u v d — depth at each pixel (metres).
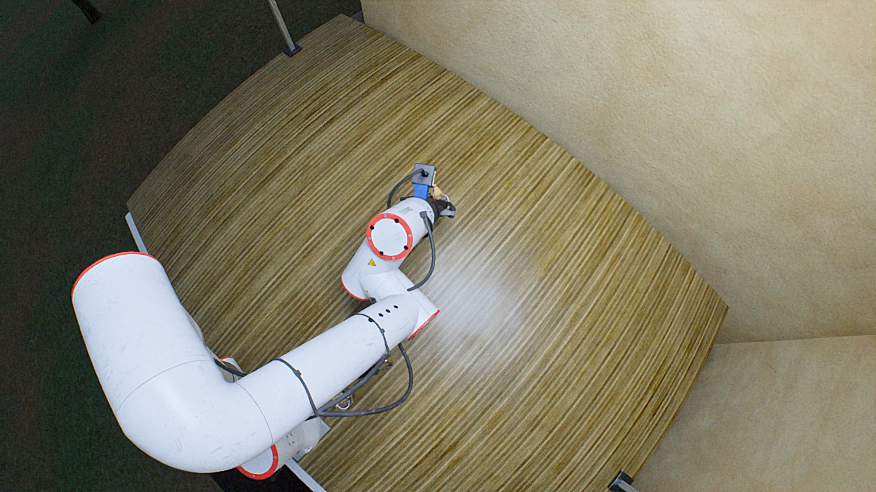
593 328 0.757
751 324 0.825
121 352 0.176
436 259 0.808
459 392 0.714
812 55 0.265
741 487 0.532
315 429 0.647
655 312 0.766
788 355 0.665
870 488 0.237
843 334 0.487
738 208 0.617
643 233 0.834
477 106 0.949
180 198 0.858
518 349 0.744
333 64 1.008
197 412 0.191
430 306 0.535
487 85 1.006
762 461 0.527
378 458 0.664
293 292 0.779
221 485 1.309
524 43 0.758
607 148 0.855
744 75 0.395
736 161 0.540
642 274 0.798
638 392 0.704
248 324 0.751
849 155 0.299
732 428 0.716
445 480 0.649
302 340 0.744
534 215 0.844
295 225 0.831
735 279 0.777
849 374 0.419
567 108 0.848
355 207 0.847
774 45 0.309
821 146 0.340
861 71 0.213
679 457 0.847
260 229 0.827
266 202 0.851
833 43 0.226
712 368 1.011
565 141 0.966
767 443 0.551
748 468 0.555
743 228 0.640
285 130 0.924
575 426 0.685
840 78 0.246
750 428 0.646
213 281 0.782
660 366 0.722
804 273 0.529
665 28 0.457
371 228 0.496
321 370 0.318
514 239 0.824
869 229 0.322
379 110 0.942
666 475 0.835
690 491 0.686
